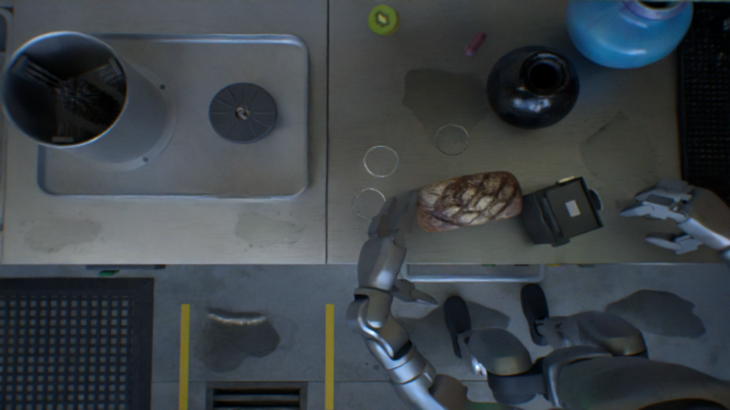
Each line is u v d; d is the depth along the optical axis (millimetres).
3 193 1110
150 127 1048
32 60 950
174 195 1081
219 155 1114
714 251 1123
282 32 1139
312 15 1142
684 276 2022
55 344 1966
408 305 2000
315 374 1979
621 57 1004
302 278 2001
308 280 2001
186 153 1113
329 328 1988
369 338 960
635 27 977
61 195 1078
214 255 1107
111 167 1105
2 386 1954
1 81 926
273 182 1112
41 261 1101
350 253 1111
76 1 1137
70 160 1108
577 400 955
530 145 1131
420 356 974
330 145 1125
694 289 2020
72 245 1104
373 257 972
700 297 2018
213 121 1080
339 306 1996
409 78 1136
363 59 1138
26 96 990
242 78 1125
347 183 1120
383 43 1141
